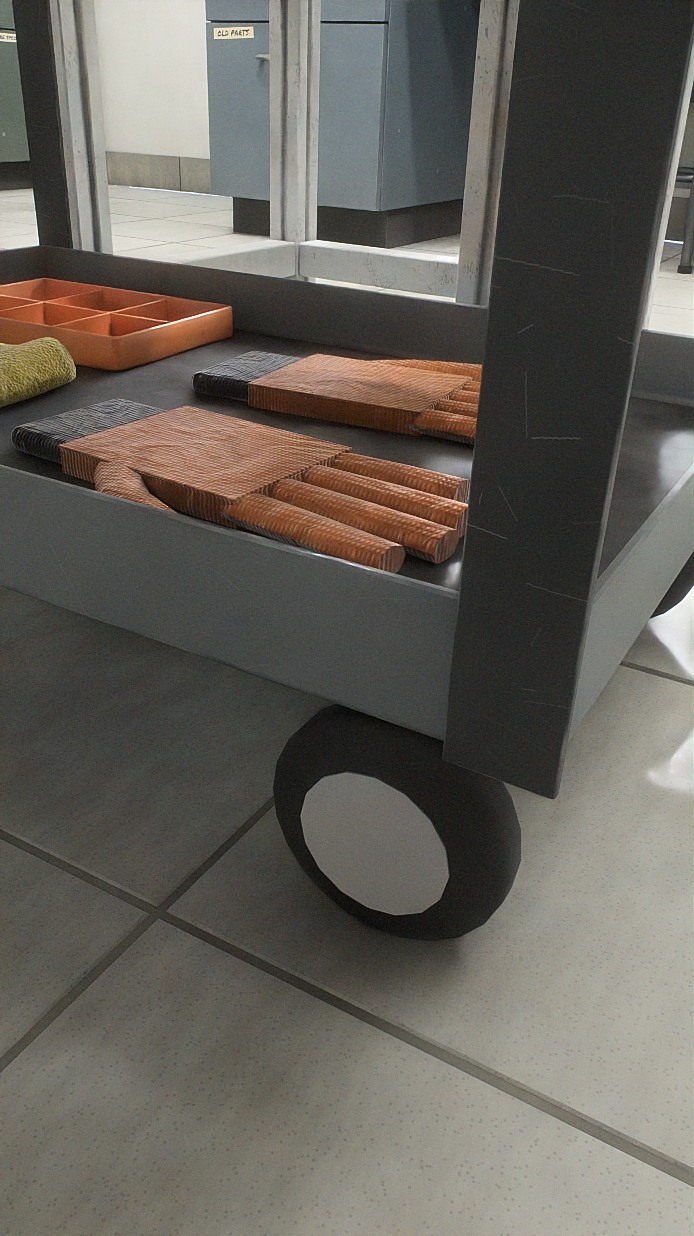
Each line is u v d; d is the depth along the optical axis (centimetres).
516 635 25.2
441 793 33.0
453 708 27.3
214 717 51.1
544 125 19.9
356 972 36.6
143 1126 30.9
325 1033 34.2
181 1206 28.7
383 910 36.6
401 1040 34.2
